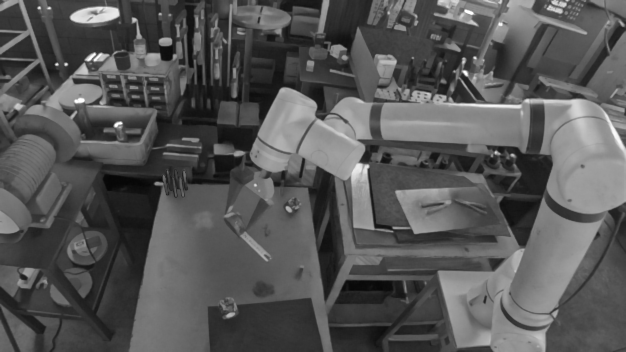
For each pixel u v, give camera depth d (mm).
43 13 1960
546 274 713
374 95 1710
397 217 1341
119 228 1725
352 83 1993
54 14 2938
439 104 805
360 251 1239
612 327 2141
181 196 1359
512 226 2456
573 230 617
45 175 1126
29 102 2882
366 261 1400
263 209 887
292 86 2834
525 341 849
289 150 835
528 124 680
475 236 1367
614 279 2483
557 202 619
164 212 1288
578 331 2085
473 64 2459
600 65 2517
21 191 996
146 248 2057
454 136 783
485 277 1298
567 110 648
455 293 1226
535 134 678
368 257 1378
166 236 1213
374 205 1368
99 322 1490
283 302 1113
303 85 1966
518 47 2587
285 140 815
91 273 1555
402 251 1267
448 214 1394
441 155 3294
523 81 2677
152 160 1616
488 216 1426
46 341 1537
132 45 1927
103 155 1503
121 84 1680
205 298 1074
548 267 700
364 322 1788
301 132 797
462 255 1296
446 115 777
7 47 2258
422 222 1339
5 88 2299
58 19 2978
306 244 1299
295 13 2590
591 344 2022
